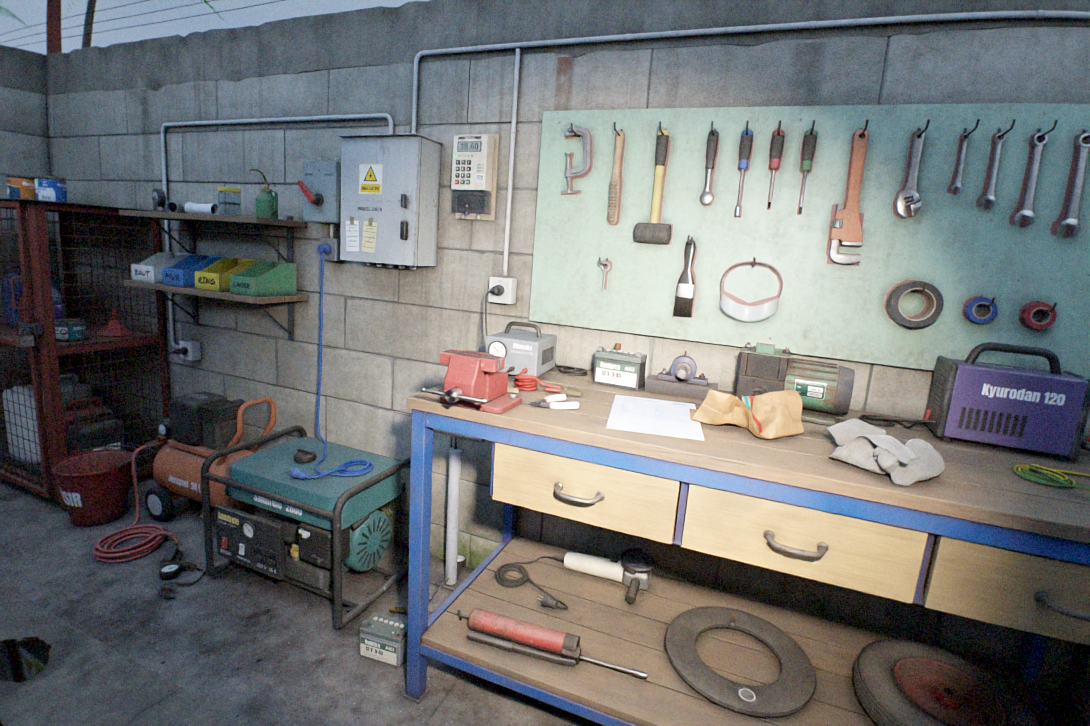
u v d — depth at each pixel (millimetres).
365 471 1794
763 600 1635
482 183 1713
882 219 1350
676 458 1048
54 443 2126
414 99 1814
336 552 1563
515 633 1358
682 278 1531
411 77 1830
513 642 1381
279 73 2036
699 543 1067
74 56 2480
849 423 1078
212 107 2189
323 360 2154
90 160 2536
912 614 1484
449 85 1782
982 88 1266
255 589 1801
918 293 1344
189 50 2193
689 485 1059
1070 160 1195
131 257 2517
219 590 1779
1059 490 967
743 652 1403
